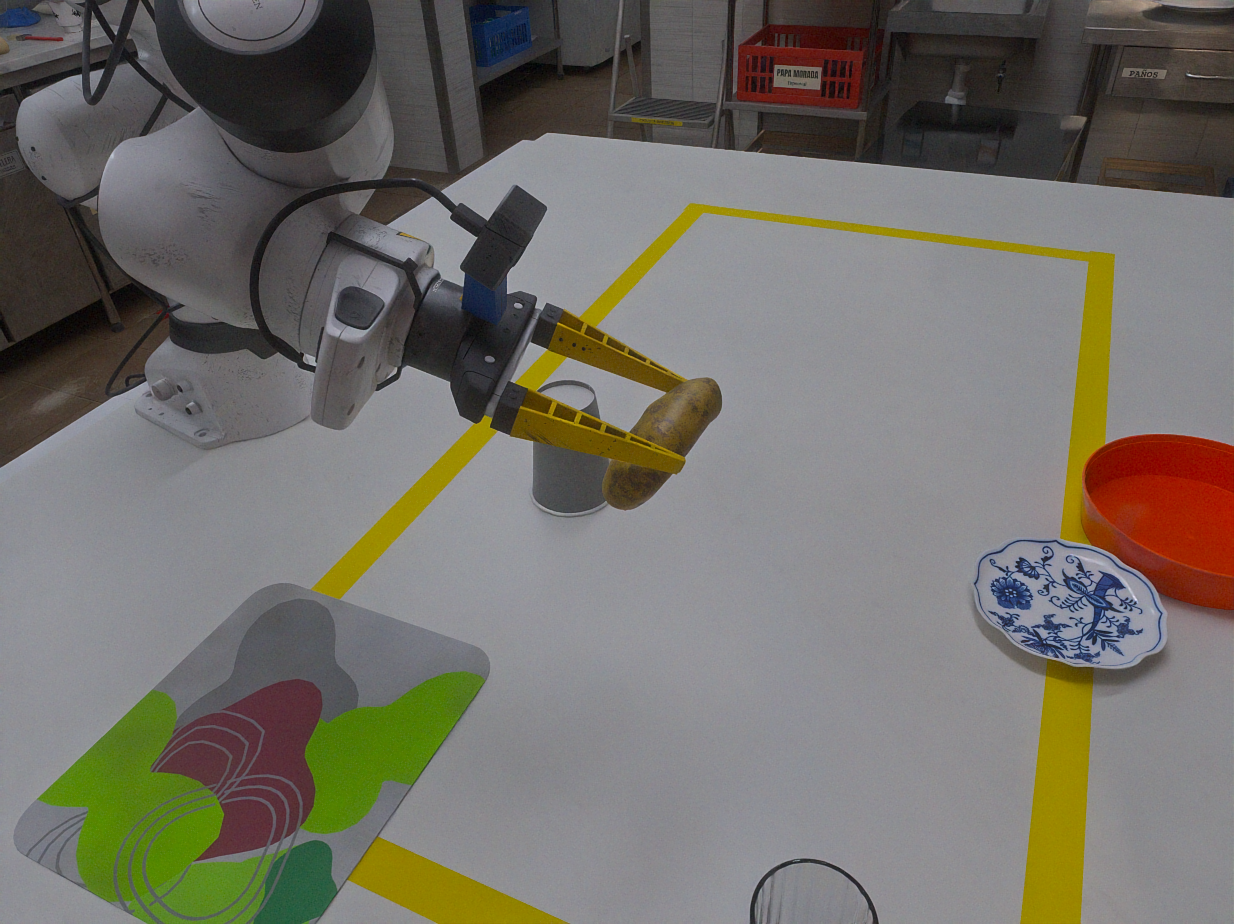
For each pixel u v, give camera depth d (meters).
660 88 3.638
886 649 0.728
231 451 0.997
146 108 0.810
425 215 1.534
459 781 0.649
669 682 0.712
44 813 0.643
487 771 0.655
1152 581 0.758
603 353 0.569
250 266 0.485
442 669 0.731
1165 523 0.828
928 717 0.674
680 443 0.531
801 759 0.650
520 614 0.778
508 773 0.652
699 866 0.590
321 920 0.573
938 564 0.803
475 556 0.840
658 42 3.536
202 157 0.500
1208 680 0.689
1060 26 2.949
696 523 0.863
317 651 0.753
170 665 0.751
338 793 0.644
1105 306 1.166
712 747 0.662
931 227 1.393
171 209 0.478
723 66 3.140
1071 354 1.076
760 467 0.928
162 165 0.485
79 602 0.816
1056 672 0.701
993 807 0.613
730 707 0.690
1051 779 0.628
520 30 5.322
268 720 0.699
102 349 3.055
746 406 1.020
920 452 0.936
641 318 1.200
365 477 0.947
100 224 0.487
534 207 0.488
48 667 0.755
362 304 0.470
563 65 5.910
